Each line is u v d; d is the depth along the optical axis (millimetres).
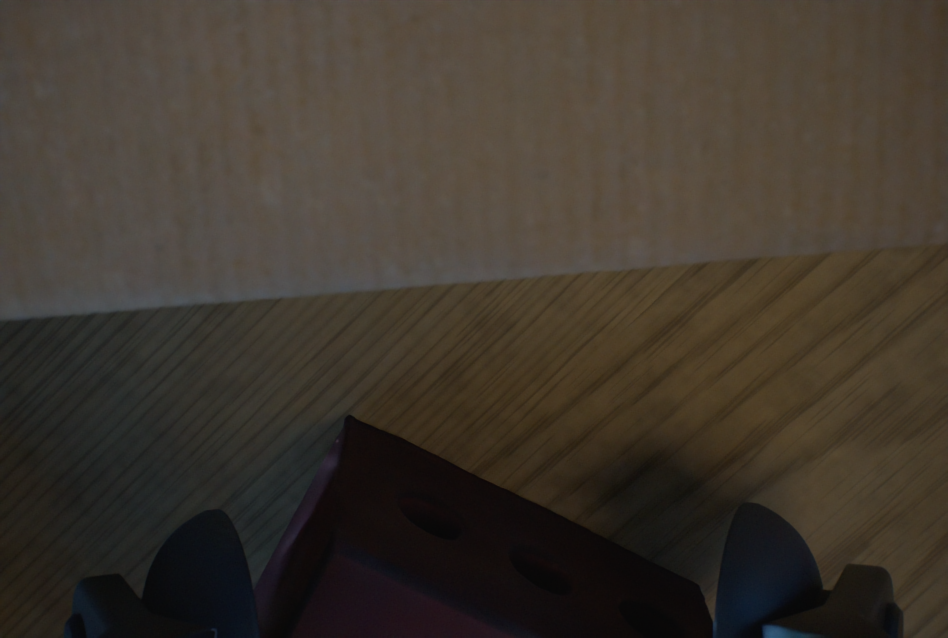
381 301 280
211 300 128
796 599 242
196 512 292
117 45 120
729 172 124
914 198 125
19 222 124
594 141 123
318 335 282
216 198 124
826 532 296
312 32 120
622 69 121
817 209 125
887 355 285
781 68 122
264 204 124
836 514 295
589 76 122
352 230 125
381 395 286
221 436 287
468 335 282
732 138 123
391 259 126
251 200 124
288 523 293
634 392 286
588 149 123
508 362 284
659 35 121
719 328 283
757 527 247
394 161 123
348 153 123
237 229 125
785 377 286
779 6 120
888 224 126
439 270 127
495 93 122
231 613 237
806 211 125
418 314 281
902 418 289
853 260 279
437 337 282
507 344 283
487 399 286
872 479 293
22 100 121
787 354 285
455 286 279
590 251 126
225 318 280
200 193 124
